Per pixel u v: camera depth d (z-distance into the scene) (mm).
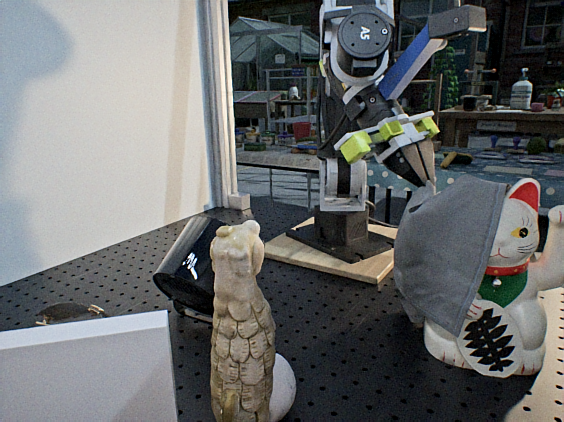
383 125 491
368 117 511
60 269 732
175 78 912
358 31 452
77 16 717
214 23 942
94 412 323
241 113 6651
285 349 501
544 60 7685
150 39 845
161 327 318
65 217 749
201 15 949
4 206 663
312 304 600
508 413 398
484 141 7099
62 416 318
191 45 937
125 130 826
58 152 722
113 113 799
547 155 1786
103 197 806
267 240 845
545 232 2927
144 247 823
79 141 751
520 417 393
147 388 328
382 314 570
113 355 315
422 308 485
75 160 749
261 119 8291
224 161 1029
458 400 416
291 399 378
